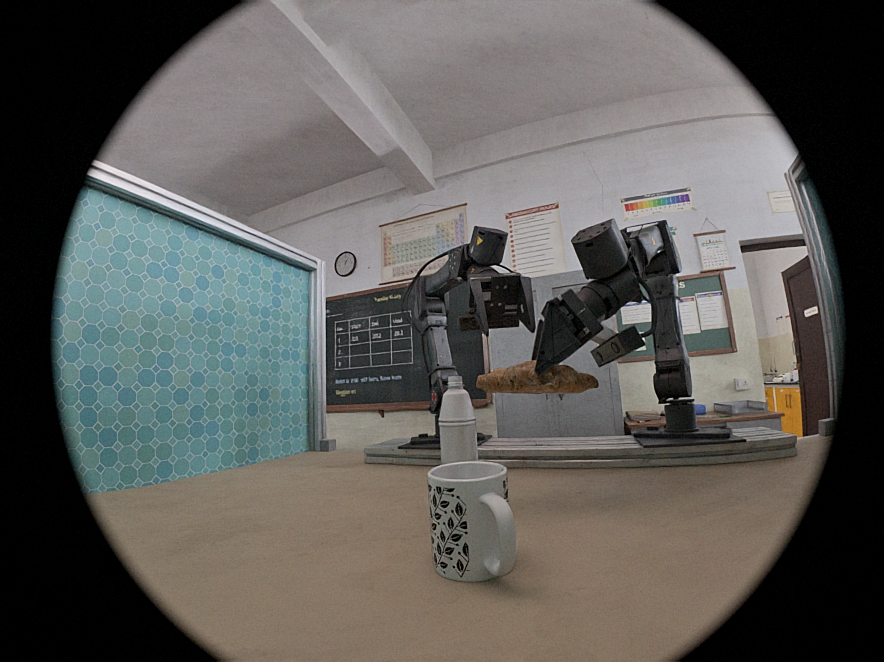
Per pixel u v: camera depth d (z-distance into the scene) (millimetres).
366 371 3636
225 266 874
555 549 347
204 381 790
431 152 3607
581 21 2142
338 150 3477
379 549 373
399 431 3428
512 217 3251
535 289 2625
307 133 3178
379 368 3582
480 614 247
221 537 398
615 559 311
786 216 2380
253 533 417
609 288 484
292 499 570
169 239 732
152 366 677
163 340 705
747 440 576
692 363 2568
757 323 4933
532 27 2215
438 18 2131
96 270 577
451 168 3496
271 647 204
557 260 3051
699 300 2584
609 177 2959
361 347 3695
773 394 3906
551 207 3124
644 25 2104
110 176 573
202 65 2204
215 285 842
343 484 665
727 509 382
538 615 239
